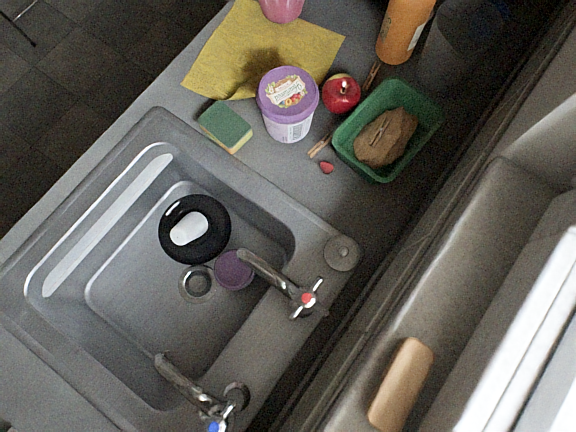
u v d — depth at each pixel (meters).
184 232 0.770
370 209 0.734
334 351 0.574
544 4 0.859
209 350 0.827
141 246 0.886
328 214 0.731
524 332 0.319
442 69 0.815
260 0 0.795
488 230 0.445
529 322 0.321
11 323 0.674
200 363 0.820
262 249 0.885
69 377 0.651
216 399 0.519
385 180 0.685
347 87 0.743
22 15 1.946
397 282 0.477
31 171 1.726
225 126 0.744
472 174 0.511
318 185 0.746
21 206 1.683
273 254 0.882
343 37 0.835
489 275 0.431
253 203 0.739
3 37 1.911
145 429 0.631
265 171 0.754
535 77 0.554
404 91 0.750
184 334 0.835
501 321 0.340
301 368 0.659
